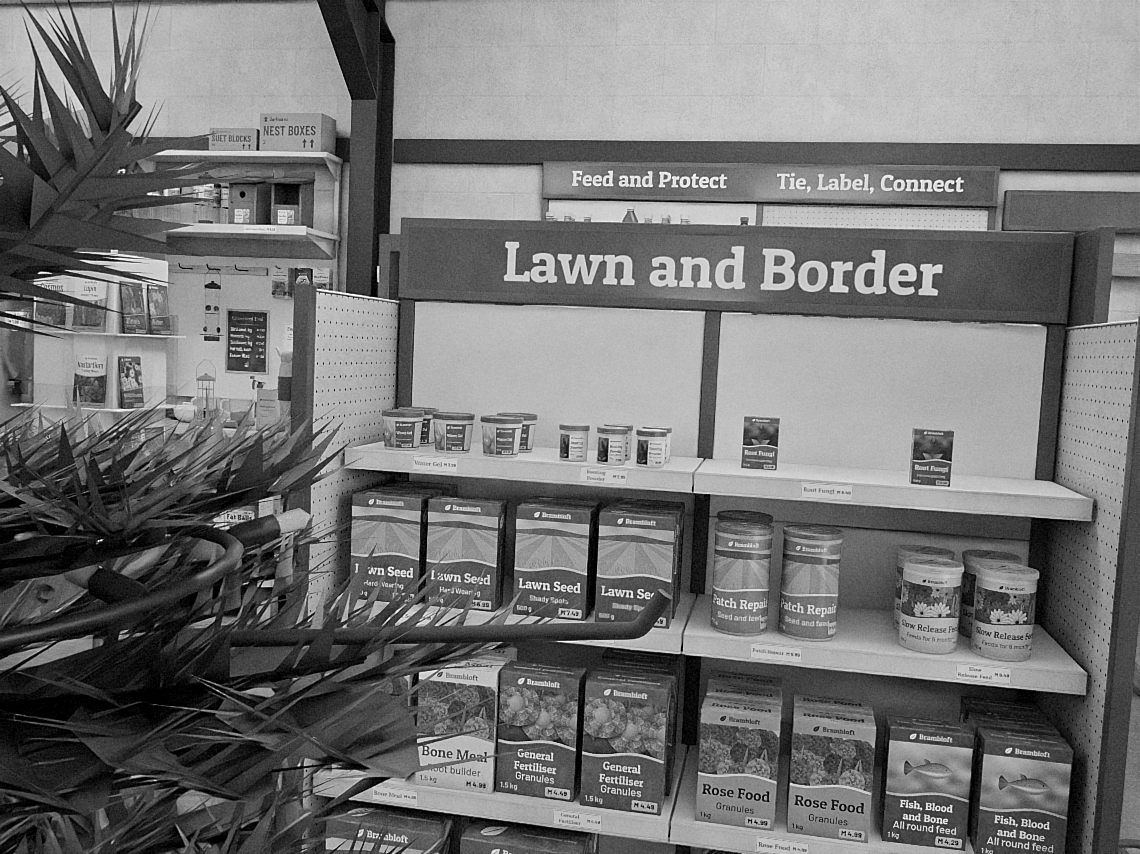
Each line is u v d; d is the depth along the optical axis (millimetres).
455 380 2212
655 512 1888
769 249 2044
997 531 2019
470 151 4877
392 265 4710
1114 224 4334
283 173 5098
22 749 170
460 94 4899
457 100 4904
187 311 5230
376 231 4998
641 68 4728
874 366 2043
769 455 1948
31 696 195
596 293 2117
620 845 2210
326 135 4879
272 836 268
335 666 183
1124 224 4326
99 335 2537
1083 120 4385
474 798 1863
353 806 1935
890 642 1828
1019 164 4417
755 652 1797
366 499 1939
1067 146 4376
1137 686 4255
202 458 211
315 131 4833
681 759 2078
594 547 1958
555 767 1859
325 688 186
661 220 4731
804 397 2073
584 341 2152
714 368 2096
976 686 2046
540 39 4808
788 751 2127
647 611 171
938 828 1745
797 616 1812
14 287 191
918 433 1818
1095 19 4350
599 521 1858
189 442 212
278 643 185
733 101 4658
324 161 4961
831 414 2065
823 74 4576
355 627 201
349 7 4549
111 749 156
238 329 5172
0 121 5381
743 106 4651
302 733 150
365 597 1953
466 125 4903
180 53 5161
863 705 1850
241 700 178
